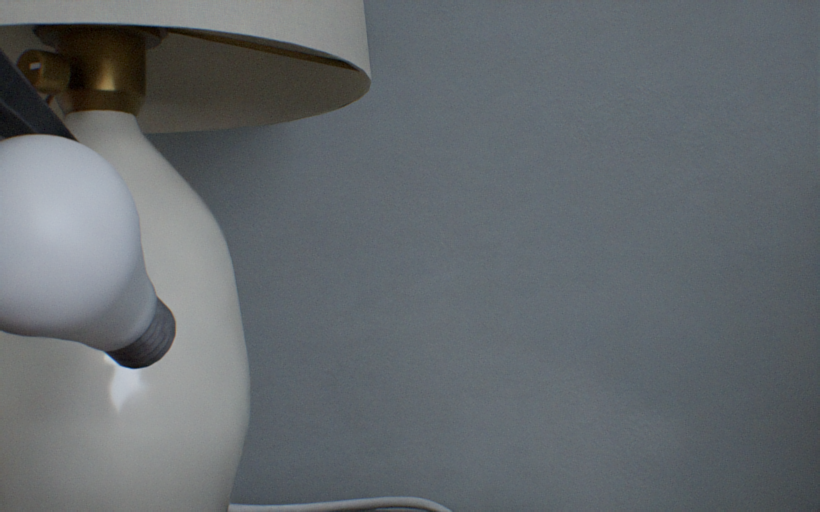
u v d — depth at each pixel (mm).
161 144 838
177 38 768
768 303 654
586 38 707
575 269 703
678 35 683
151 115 769
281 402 785
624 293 689
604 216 697
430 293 743
